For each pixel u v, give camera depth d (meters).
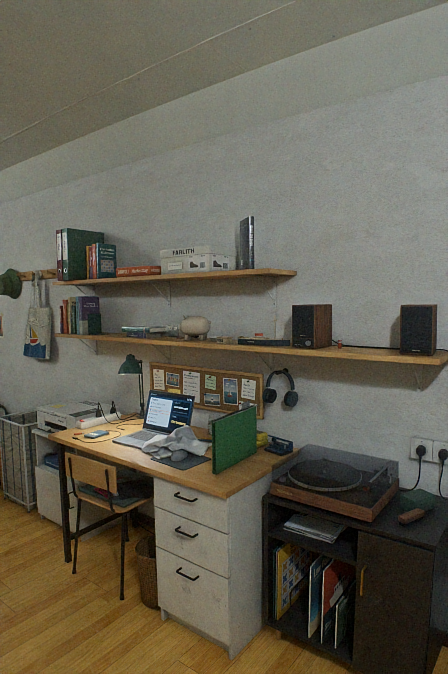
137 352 2.787
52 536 2.686
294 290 2.086
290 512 1.925
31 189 3.370
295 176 2.039
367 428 1.916
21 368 3.700
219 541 1.690
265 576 1.799
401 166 1.750
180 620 1.930
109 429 2.443
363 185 1.850
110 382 2.975
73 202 3.093
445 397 1.712
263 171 2.141
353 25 1.571
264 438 2.137
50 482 2.759
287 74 1.864
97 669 1.673
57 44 1.667
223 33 1.621
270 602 1.822
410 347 1.590
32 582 2.225
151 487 2.301
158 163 2.565
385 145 1.781
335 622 1.776
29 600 2.082
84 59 1.786
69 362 3.255
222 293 2.346
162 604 1.923
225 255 2.179
